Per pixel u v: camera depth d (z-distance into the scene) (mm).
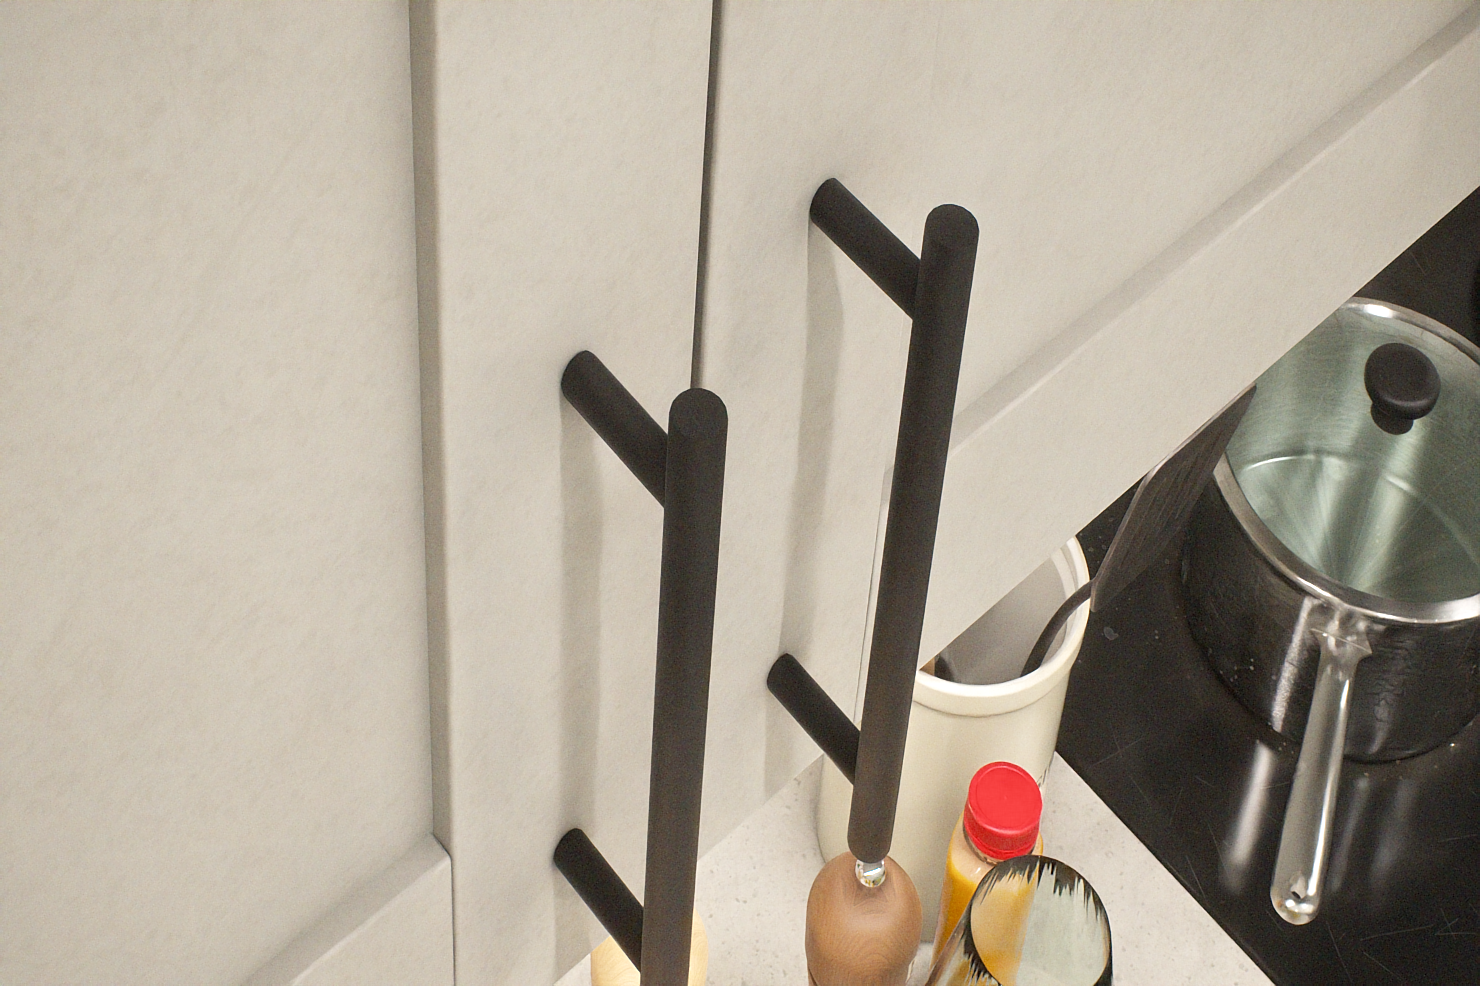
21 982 483
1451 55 764
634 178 489
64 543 433
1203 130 682
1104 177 652
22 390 408
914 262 525
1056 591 1199
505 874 583
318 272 447
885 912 1046
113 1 383
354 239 450
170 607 462
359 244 451
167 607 461
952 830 1188
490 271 470
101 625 450
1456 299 1551
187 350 432
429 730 545
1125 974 1240
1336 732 1217
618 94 472
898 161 557
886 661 581
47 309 404
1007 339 656
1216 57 666
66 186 394
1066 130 625
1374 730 1309
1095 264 673
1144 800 1305
